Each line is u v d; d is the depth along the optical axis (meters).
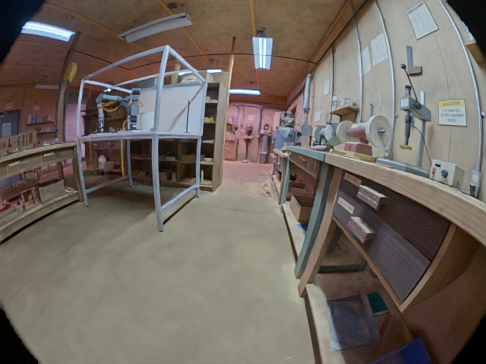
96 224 1.191
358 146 0.891
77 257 0.722
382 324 0.406
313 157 0.869
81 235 0.961
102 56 1.906
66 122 2.995
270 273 1.027
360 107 1.142
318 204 0.833
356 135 0.927
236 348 0.496
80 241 0.889
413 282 0.160
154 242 1.185
